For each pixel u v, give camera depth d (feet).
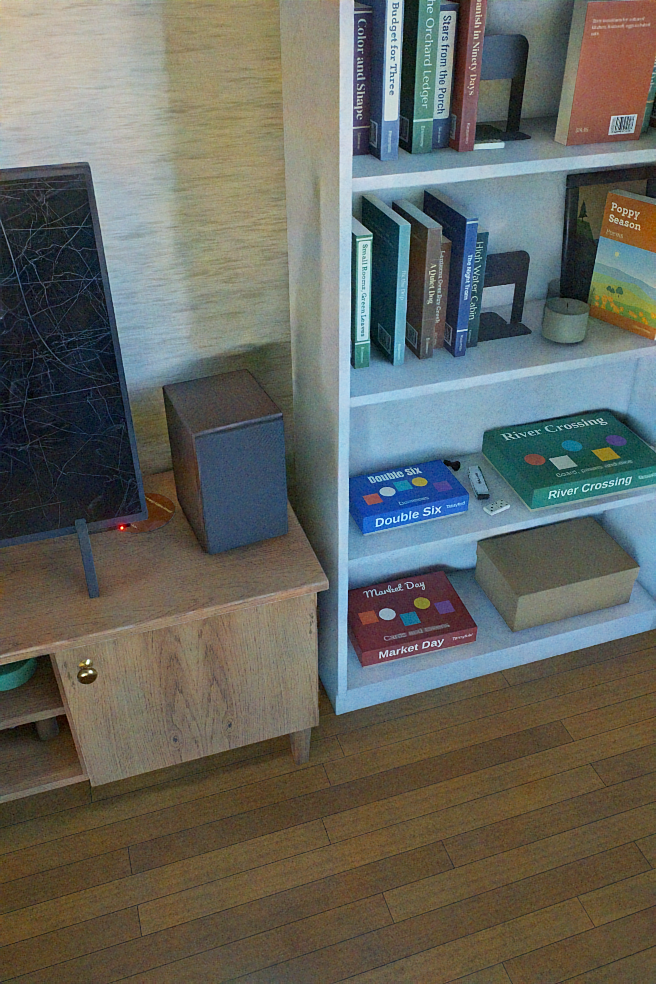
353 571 6.226
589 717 5.776
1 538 4.293
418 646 5.788
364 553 5.051
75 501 4.311
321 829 5.097
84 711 4.423
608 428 5.846
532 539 6.339
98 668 4.285
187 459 4.350
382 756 5.525
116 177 4.270
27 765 4.834
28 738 4.988
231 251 4.678
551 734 5.662
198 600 4.280
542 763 5.474
